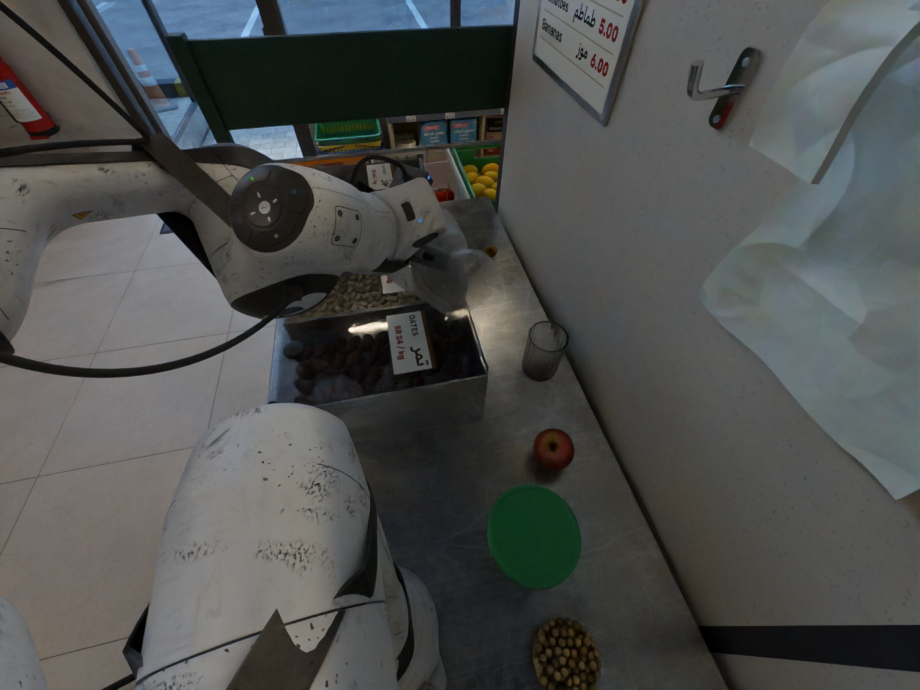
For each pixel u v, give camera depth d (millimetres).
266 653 144
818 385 283
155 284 2090
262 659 143
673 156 404
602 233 562
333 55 761
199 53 715
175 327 1898
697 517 460
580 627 438
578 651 427
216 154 350
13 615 155
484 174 1418
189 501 183
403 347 542
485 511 536
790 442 328
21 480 1424
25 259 257
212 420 1583
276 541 170
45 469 1450
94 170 292
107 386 1681
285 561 167
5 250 242
